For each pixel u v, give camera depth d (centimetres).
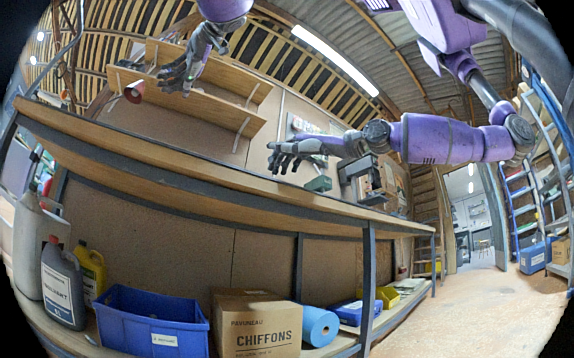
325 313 59.1
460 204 527.0
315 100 438.4
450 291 125.6
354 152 47.2
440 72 46.4
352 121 507.2
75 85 164.0
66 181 37.8
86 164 33.9
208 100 92.0
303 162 153.9
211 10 22.3
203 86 116.2
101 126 23.2
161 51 82.6
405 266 209.9
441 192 272.3
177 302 53.5
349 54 329.3
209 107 97.6
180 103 91.5
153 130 85.1
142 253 63.5
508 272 77.2
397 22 197.0
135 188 54.3
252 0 25.7
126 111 74.0
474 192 476.8
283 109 161.9
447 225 244.1
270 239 112.4
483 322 36.9
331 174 172.1
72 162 31.9
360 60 332.7
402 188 296.0
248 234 104.7
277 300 60.8
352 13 214.2
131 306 38.6
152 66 90.5
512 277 59.8
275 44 313.8
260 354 38.6
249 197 47.3
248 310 45.0
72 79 135.8
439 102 351.3
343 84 413.7
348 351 48.3
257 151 128.9
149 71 88.1
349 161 164.2
